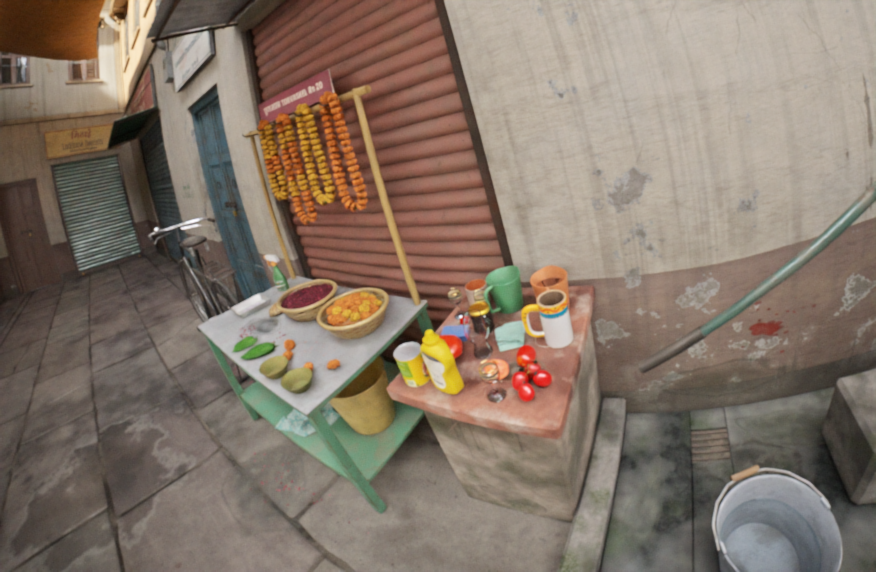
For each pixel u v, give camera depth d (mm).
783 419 471
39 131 3404
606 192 905
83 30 3096
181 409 1067
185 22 1495
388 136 1372
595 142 915
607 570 289
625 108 866
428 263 1326
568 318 703
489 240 1190
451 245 1270
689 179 782
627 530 387
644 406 822
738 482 371
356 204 1216
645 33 822
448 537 502
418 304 1198
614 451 639
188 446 810
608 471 571
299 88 1470
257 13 1746
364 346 959
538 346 719
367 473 691
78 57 3608
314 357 910
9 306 1814
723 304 715
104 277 3399
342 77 1503
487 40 1059
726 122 724
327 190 1288
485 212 1177
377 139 1403
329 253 1678
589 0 891
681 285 788
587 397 741
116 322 2013
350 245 1569
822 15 552
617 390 880
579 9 908
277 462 827
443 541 487
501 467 581
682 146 790
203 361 1594
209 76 2192
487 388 609
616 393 881
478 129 1137
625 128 869
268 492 654
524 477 547
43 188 3259
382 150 1410
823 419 374
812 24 572
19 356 1009
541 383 559
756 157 680
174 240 3874
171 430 885
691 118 774
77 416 726
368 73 1395
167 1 1150
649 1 807
